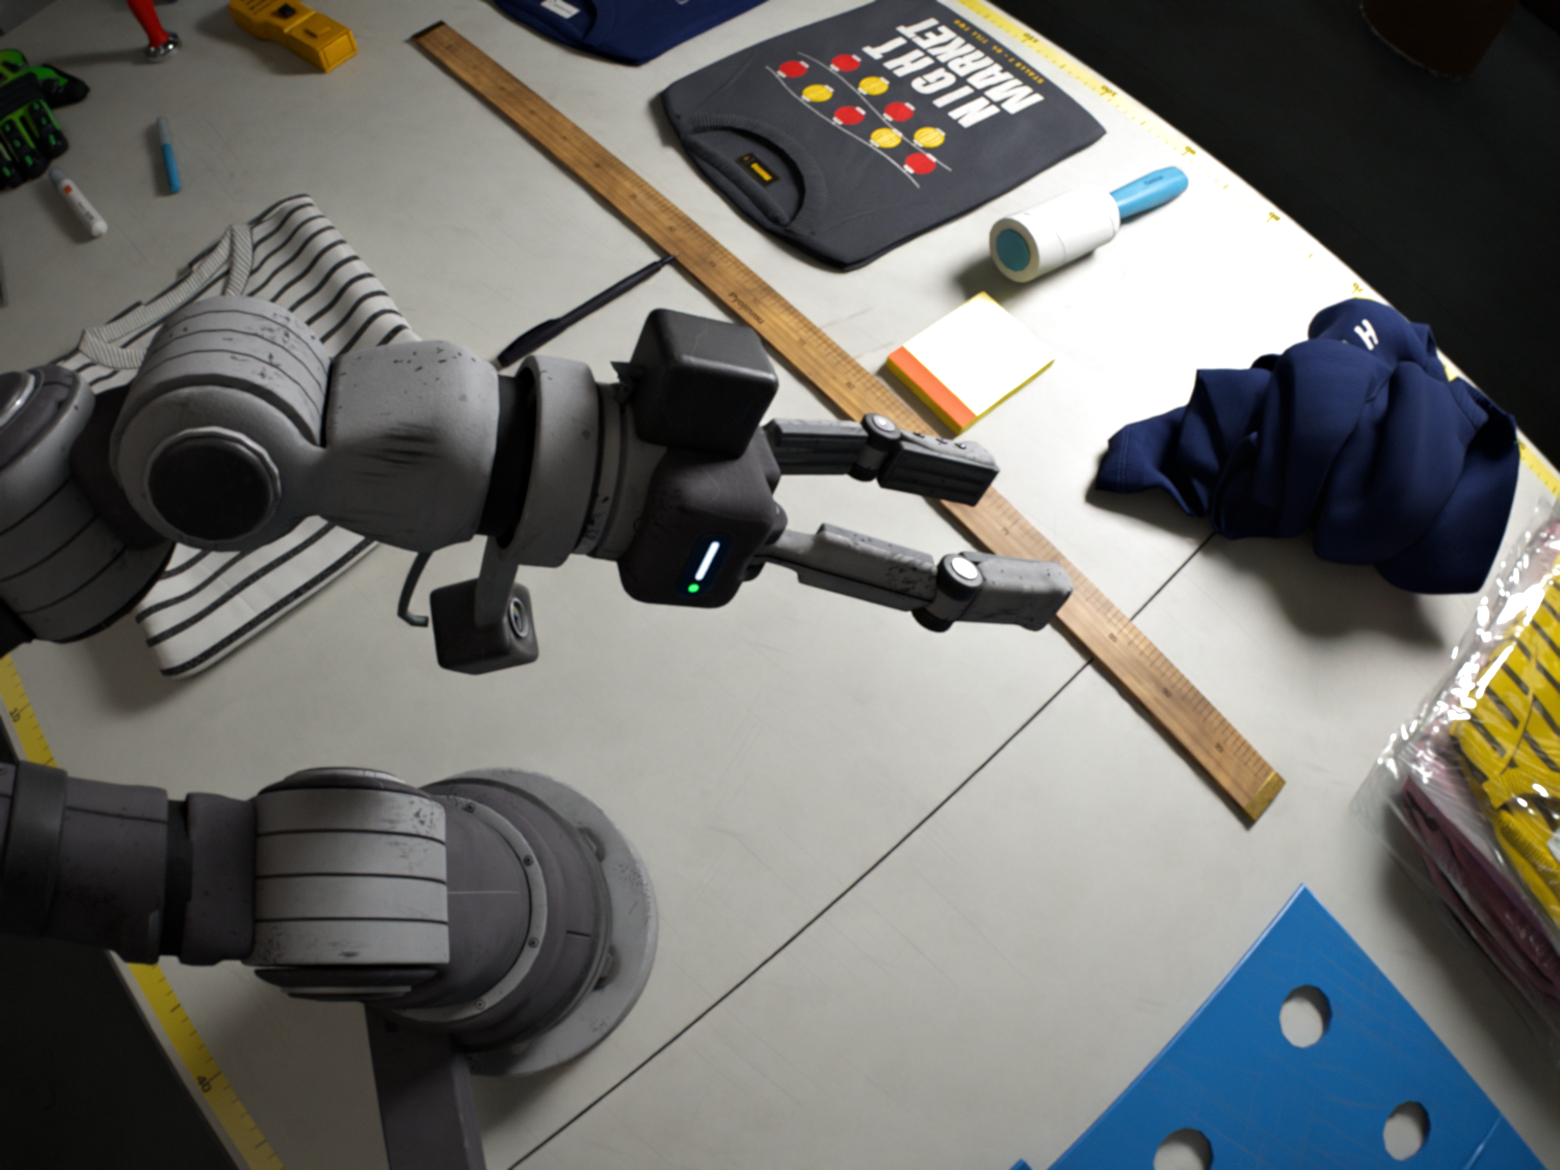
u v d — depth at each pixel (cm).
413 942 27.0
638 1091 49.3
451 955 32.2
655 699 58.0
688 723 57.4
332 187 74.4
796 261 71.0
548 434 18.2
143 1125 117.8
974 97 76.7
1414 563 56.7
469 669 26.6
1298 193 192.2
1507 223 194.6
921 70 78.1
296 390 16.4
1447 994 50.6
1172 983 51.6
